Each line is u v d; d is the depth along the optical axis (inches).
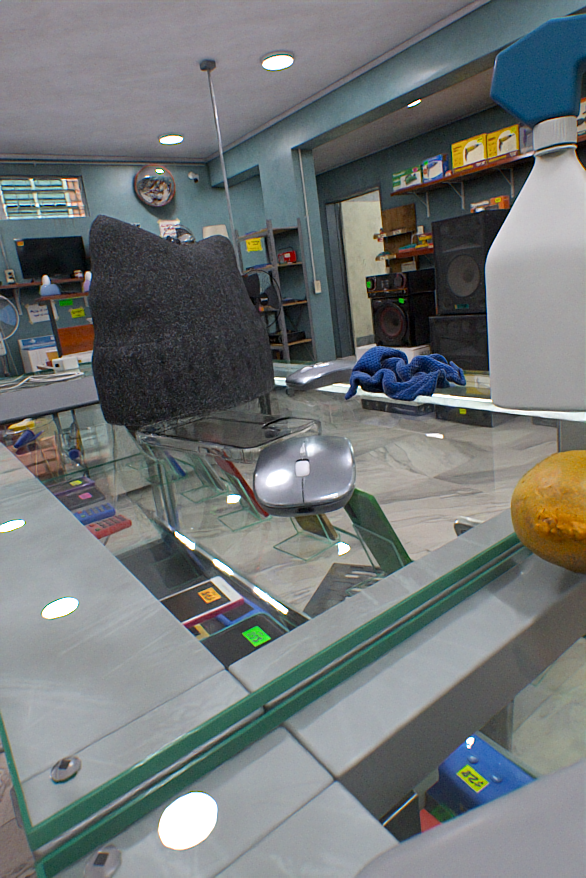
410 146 229.05
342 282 292.12
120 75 145.78
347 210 285.70
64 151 206.54
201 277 21.42
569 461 7.45
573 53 13.58
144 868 4.77
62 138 191.13
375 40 144.98
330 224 282.75
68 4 109.26
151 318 20.35
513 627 7.22
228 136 215.40
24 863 43.60
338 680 6.57
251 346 22.93
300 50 145.04
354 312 296.98
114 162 223.15
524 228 14.96
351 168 258.91
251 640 22.62
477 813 3.56
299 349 225.04
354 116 170.56
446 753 6.48
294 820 5.02
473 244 134.22
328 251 286.46
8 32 116.80
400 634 7.15
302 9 123.53
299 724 6.10
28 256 199.94
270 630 23.15
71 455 17.60
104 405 21.87
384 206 248.43
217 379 21.49
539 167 14.83
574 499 6.95
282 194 208.87
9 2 105.92
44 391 33.22
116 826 5.08
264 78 161.03
